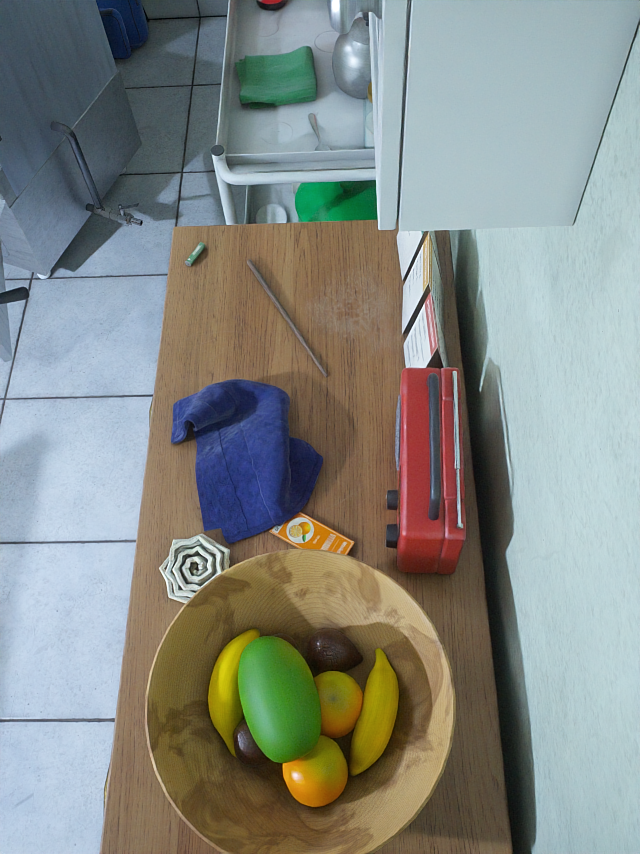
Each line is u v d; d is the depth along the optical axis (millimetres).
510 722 928
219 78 2672
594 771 599
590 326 584
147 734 805
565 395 657
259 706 795
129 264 2301
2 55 1801
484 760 863
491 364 1002
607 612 559
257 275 1193
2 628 1803
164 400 1105
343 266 1203
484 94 515
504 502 935
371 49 695
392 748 840
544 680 754
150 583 979
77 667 1752
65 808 1616
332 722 826
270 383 1110
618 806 545
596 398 573
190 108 2609
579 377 615
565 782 684
